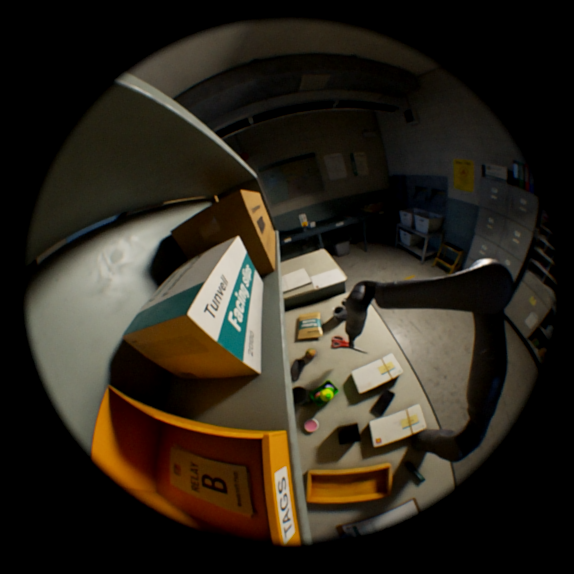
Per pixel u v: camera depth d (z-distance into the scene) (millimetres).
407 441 208
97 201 57
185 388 146
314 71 435
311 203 2722
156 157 85
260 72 421
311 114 1587
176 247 297
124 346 115
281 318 216
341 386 522
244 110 1251
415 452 150
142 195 140
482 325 108
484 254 751
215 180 316
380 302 290
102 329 87
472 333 757
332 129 1785
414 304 217
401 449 193
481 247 777
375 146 1938
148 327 88
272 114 1079
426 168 1311
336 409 444
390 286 272
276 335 191
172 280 177
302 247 3197
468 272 116
